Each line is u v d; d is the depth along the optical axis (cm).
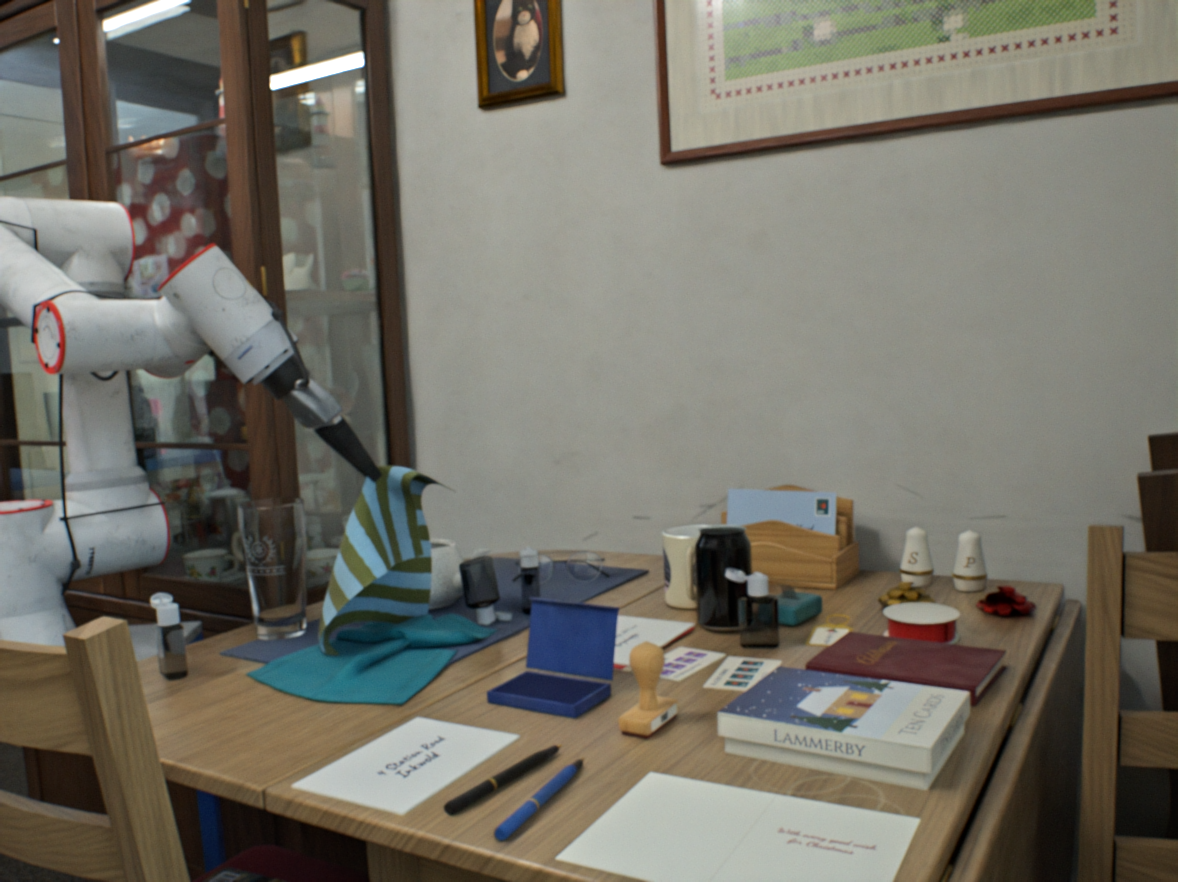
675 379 159.8
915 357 140.2
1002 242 132.7
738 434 155.3
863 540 146.9
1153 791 129.9
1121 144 124.0
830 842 66.6
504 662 109.5
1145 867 85.1
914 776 74.1
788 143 144.5
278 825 168.5
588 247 165.3
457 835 70.5
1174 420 124.4
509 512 179.5
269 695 101.9
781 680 88.9
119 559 140.3
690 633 117.0
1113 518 129.2
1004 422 135.0
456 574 131.6
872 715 79.6
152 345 110.8
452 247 179.7
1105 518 129.8
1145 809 130.7
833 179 143.4
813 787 75.3
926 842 66.1
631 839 68.5
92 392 139.1
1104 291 126.9
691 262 156.2
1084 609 132.2
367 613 122.2
